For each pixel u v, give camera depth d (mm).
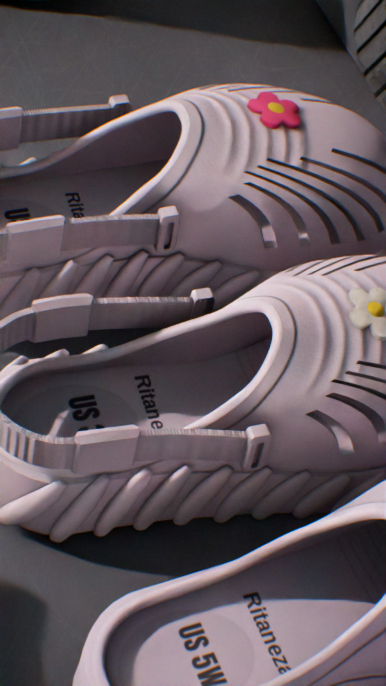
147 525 690
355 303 680
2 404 688
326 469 692
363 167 756
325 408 665
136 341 694
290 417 666
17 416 687
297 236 749
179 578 641
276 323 662
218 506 693
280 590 651
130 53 890
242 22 920
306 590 655
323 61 908
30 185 771
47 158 761
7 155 828
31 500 662
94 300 681
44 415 689
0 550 681
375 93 484
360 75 905
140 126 769
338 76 902
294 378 661
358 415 670
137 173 793
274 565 656
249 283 764
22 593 669
